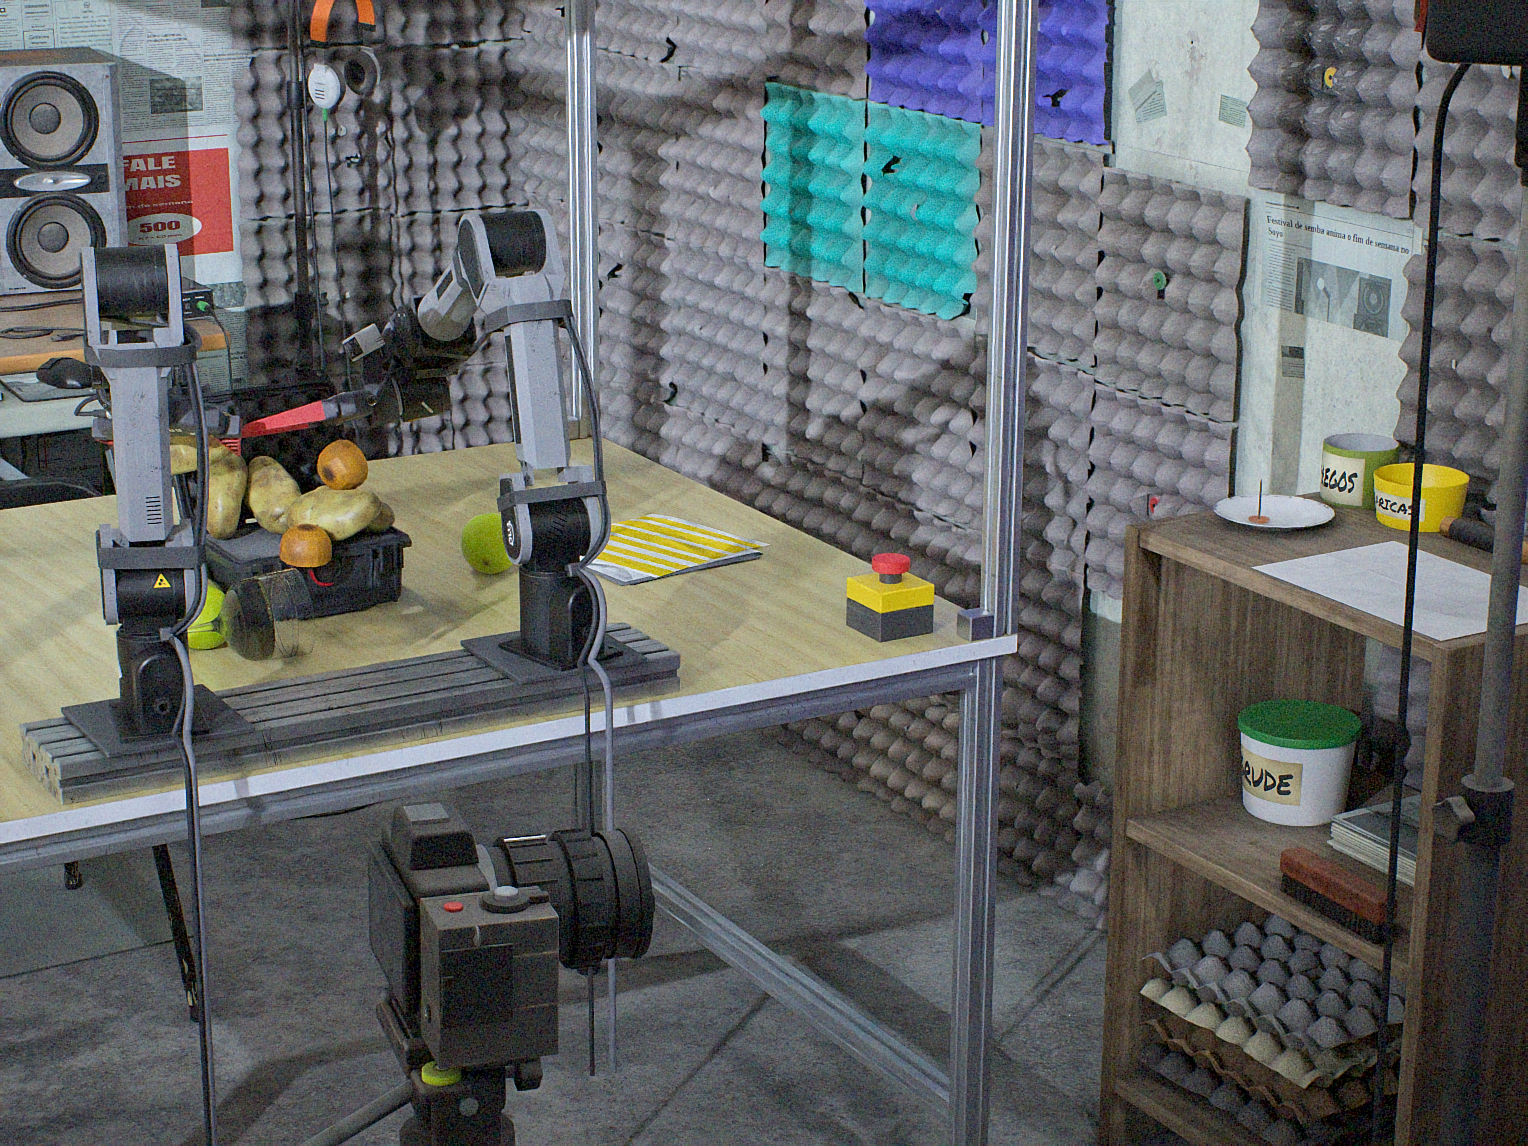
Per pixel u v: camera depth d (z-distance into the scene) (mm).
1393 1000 3352
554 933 1314
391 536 3146
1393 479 3415
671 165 4991
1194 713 3468
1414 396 3485
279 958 4107
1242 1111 3402
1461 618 3027
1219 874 3315
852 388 4573
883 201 4401
